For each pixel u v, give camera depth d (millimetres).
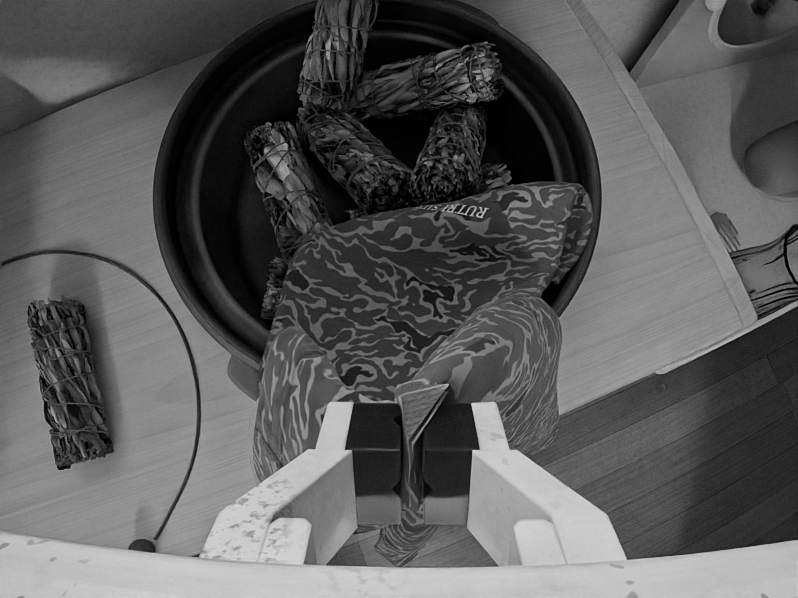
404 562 272
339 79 280
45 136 334
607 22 532
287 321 243
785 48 647
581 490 1098
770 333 1201
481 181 301
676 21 495
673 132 616
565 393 305
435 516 87
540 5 375
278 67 299
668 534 1078
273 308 256
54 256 313
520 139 313
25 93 330
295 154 296
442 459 83
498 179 291
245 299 278
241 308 260
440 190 256
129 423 290
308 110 304
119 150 332
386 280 256
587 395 305
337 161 279
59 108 360
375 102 304
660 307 320
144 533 276
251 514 66
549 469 1107
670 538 1076
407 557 269
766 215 594
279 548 60
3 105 329
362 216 263
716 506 1095
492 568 50
